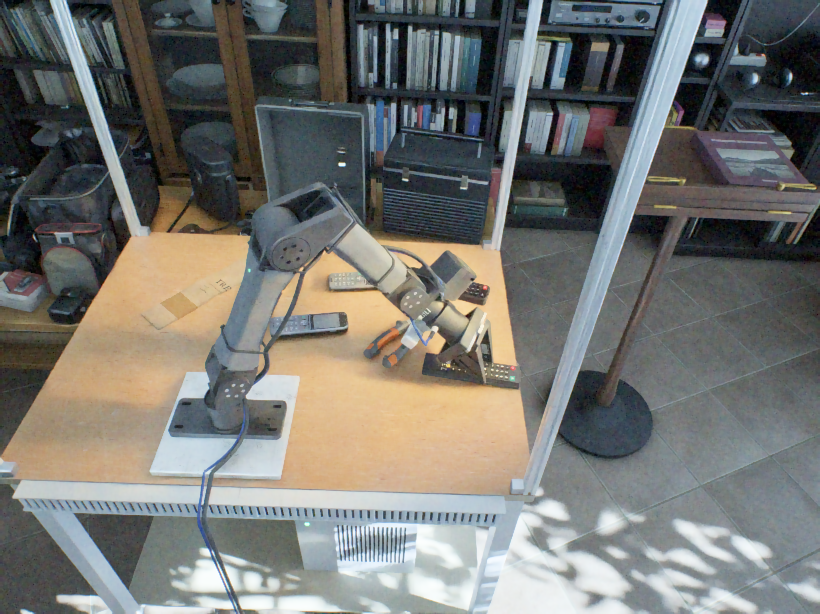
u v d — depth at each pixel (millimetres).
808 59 2517
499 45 2366
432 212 2009
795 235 2813
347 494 956
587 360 2353
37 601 1631
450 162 1897
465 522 966
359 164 2106
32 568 1694
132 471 968
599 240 632
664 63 492
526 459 1012
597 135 2745
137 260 1352
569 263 2793
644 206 1363
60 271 1750
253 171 2672
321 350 1175
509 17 2293
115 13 2229
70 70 2491
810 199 1338
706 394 2250
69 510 959
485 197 1929
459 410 1082
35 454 984
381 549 1408
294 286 1308
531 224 2968
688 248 2810
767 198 1339
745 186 1335
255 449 990
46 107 2691
